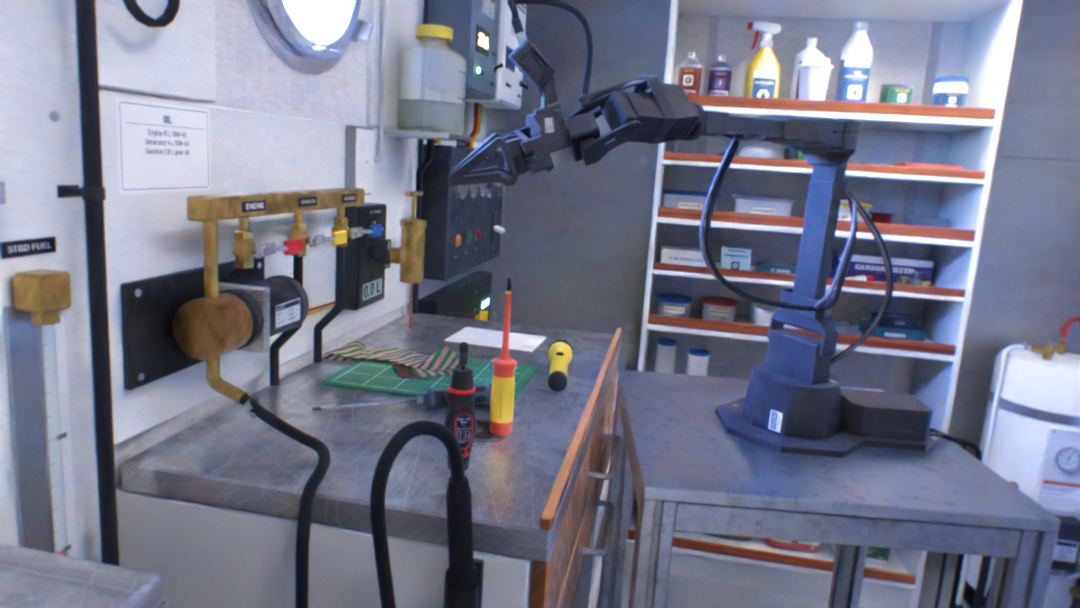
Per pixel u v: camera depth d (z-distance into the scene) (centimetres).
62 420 69.5
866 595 211.3
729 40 221.5
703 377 128.2
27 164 63.6
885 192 219.5
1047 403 192.1
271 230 103.2
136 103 75.5
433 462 83.1
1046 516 81.5
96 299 68.5
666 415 107.1
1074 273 212.2
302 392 103.9
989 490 87.6
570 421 99.2
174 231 83.2
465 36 153.8
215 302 81.5
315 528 74.3
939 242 191.2
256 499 75.2
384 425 93.4
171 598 79.6
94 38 64.9
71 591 59.2
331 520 73.8
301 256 102.0
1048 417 192.2
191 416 91.3
